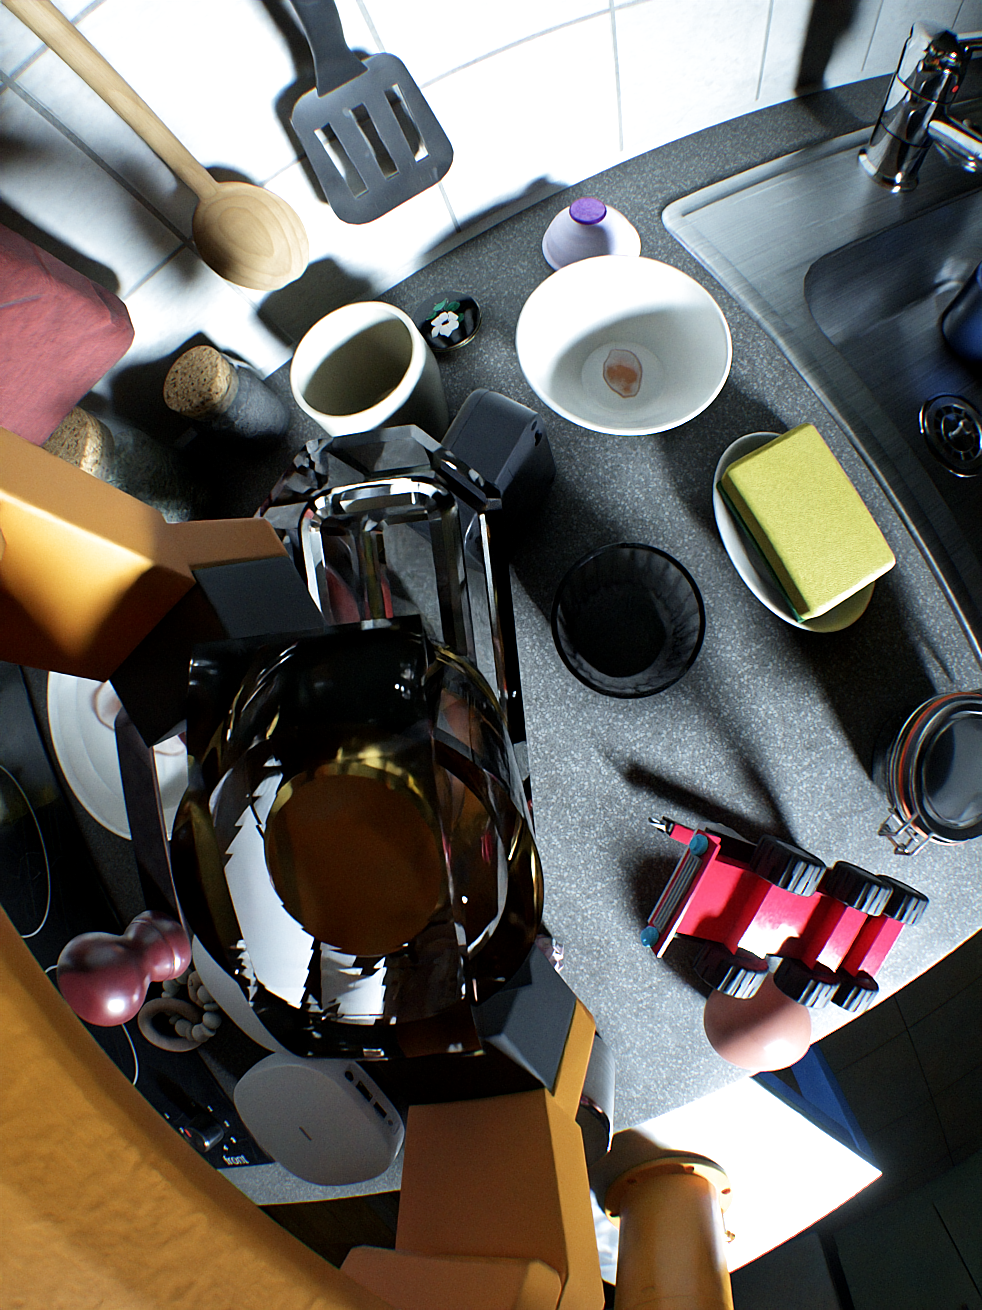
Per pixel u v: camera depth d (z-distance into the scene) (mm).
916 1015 1009
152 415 376
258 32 166
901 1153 963
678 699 333
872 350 455
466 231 372
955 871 284
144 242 247
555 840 344
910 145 252
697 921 207
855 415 310
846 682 310
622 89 286
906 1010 1018
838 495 264
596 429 290
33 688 451
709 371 288
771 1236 360
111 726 417
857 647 309
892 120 243
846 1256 832
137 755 163
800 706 316
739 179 328
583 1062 54
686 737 330
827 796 309
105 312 212
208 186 191
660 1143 398
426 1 183
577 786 343
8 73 115
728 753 324
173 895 161
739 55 271
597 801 340
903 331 447
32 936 440
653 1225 326
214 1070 394
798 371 321
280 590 56
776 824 315
